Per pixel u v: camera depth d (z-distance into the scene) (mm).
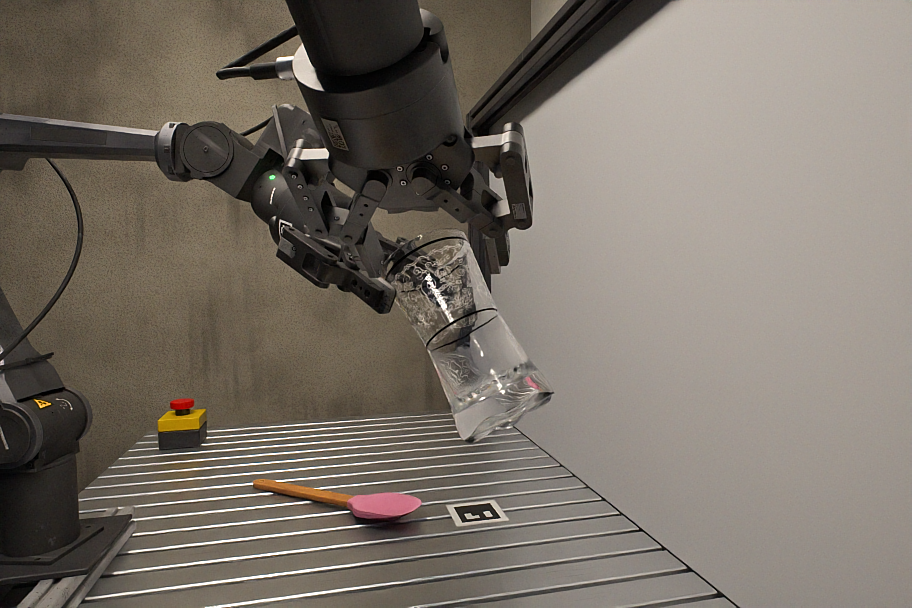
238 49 1237
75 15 1175
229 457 982
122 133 545
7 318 583
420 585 567
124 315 1215
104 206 1199
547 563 609
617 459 733
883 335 378
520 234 1070
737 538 520
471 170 350
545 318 960
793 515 456
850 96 396
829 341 418
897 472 371
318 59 260
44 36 1165
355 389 1315
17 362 565
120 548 652
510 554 626
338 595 552
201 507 770
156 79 1209
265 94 1252
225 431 1145
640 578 581
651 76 633
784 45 451
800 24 435
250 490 827
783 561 467
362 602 540
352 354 1311
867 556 394
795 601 456
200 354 1248
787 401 458
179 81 1217
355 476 876
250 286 1262
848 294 402
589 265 795
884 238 375
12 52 1156
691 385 579
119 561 627
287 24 1254
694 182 565
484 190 353
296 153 335
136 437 1230
